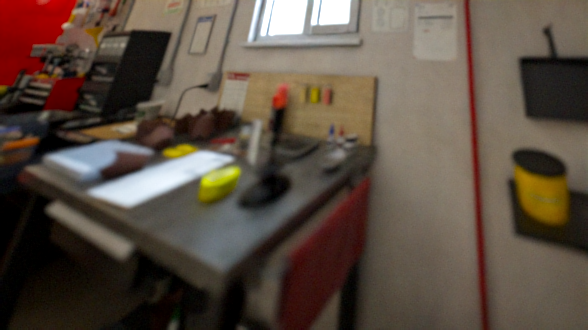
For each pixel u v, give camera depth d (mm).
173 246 443
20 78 1499
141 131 903
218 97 1264
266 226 487
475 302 672
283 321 426
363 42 1055
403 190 823
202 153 833
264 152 844
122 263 504
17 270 691
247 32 1360
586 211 574
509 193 650
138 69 1475
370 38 1048
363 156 809
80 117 1389
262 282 913
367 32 1062
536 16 826
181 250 434
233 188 621
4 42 2080
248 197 556
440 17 954
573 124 705
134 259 495
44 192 659
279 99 659
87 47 2038
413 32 980
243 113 1166
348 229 613
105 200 573
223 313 406
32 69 2195
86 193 602
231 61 1340
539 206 548
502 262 675
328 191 635
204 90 1282
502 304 651
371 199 854
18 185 808
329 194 638
